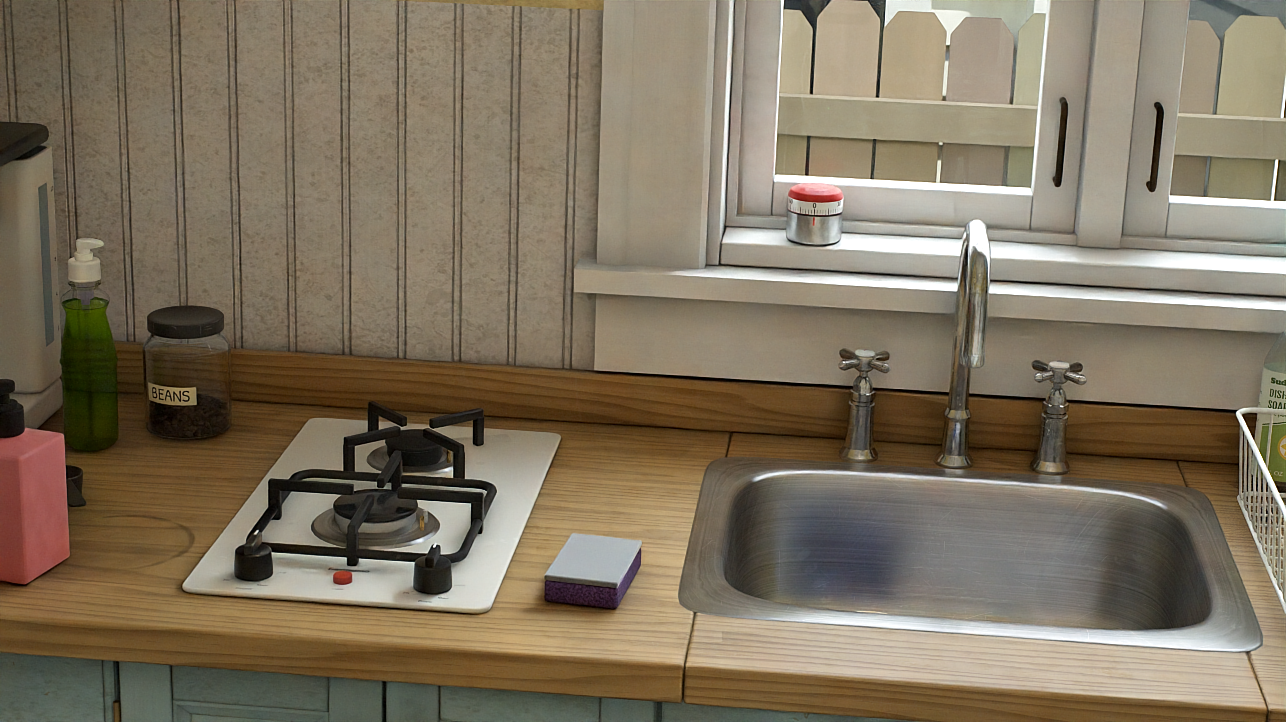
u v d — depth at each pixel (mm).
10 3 2520
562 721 2038
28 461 2059
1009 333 2491
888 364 2440
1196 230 2545
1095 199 2522
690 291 2485
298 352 2601
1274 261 2508
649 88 2457
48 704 2089
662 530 2267
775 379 2536
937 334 2500
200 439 2484
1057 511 2424
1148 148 2523
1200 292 2479
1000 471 2465
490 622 2039
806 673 1957
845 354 2480
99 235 2590
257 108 2525
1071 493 2418
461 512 2281
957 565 2451
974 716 1949
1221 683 1964
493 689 1992
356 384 2592
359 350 2597
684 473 2428
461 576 2123
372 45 2490
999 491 2427
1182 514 2352
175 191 2564
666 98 2458
